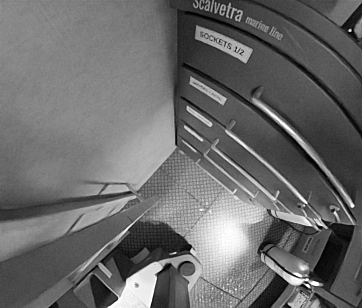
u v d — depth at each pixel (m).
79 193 0.297
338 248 0.480
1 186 0.091
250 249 0.754
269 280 0.651
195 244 0.784
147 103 0.303
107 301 0.455
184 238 0.798
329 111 0.095
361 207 0.100
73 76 0.119
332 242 0.565
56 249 0.093
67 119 0.153
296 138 0.134
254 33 0.099
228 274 0.701
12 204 0.117
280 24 0.072
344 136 0.092
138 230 0.812
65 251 0.101
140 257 0.642
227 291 0.651
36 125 0.113
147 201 0.582
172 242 0.789
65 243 0.110
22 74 0.066
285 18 0.064
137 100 0.265
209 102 0.275
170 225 0.826
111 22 0.103
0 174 0.086
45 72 0.086
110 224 0.227
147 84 0.252
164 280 0.439
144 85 0.247
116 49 0.140
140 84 0.235
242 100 0.210
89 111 0.180
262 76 0.140
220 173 0.634
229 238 0.790
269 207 0.481
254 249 0.752
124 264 0.661
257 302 0.588
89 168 0.276
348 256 0.267
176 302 0.315
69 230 0.359
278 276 0.653
